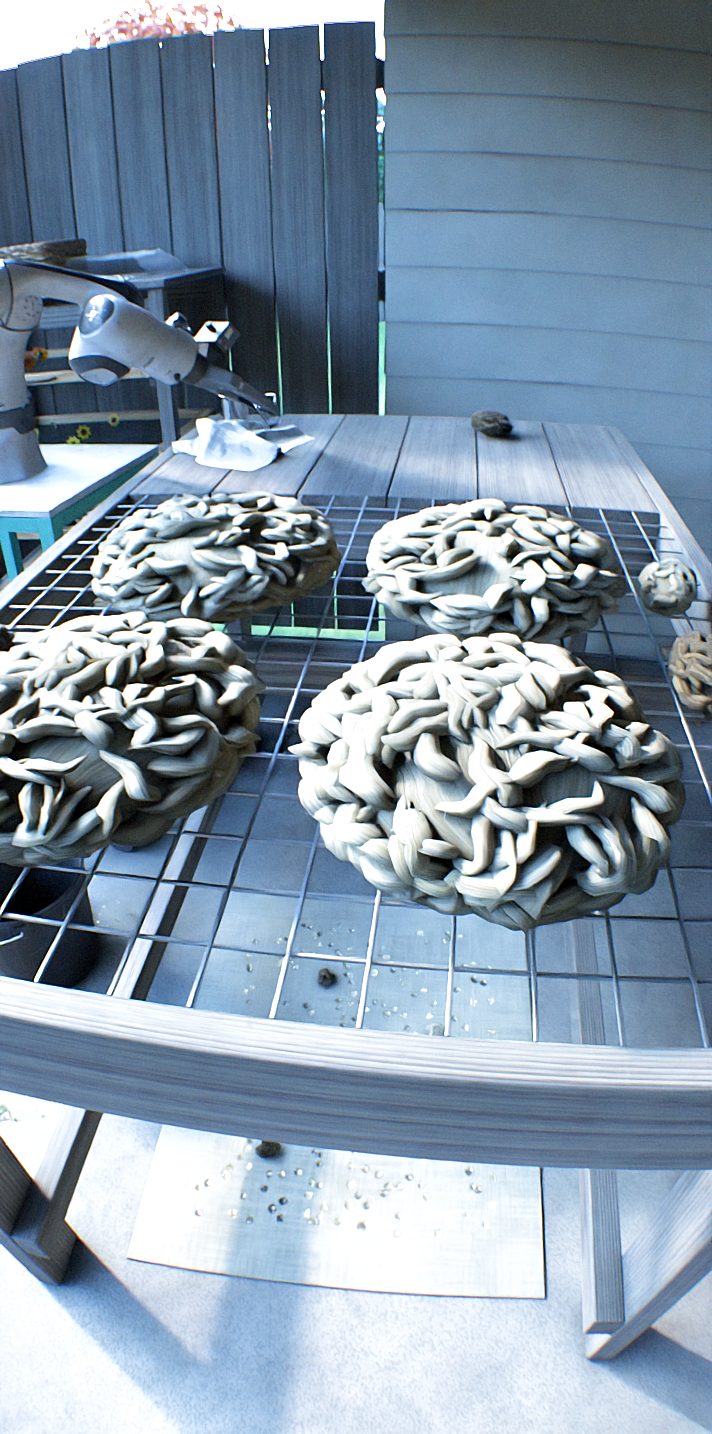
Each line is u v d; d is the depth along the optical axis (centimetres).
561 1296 96.2
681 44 145.2
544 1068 40.7
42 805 50.5
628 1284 77.5
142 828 51.9
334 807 51.4
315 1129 45.8
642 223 173.1
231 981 146.1
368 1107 43.3
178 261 180.3
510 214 177.1
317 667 80.8
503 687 55.3
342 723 53.7
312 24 156.3
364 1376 88.0
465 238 182.0
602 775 49.7
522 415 206.8
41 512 129.9
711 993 139.9
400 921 158.3
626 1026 135.3
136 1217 107.3
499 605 71.7
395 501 118.8
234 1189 111.6
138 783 50.4
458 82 159.3
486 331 195.4
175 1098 46.0
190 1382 86.9
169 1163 115.0
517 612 71.6
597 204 171.9
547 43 151.0
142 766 52.9
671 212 169.8
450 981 46.2
